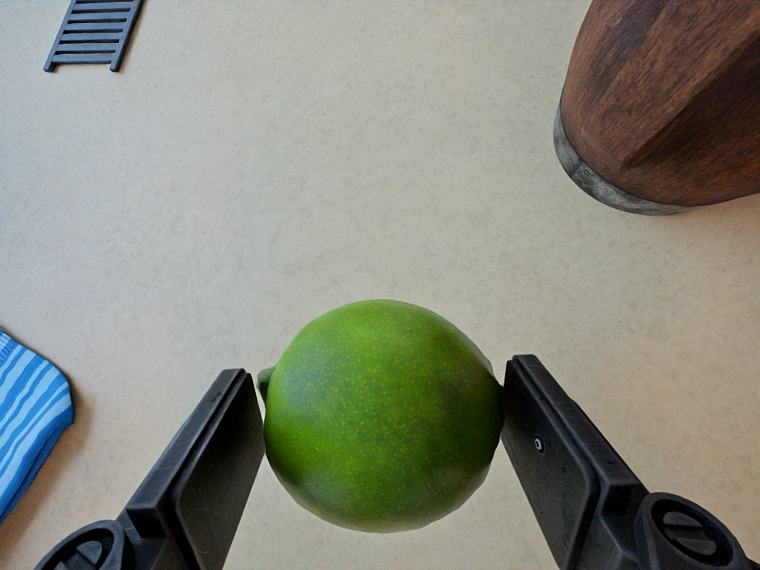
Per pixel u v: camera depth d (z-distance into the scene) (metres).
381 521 0.069
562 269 0.186
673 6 0.077
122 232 0.228
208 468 0.067
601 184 0.175
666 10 0.079
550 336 0.178
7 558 0.186
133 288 0.217
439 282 0.193
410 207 0.206
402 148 0.217
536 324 0.181
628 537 0.053
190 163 0.235
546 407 0.072
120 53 0.265
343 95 0.232
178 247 0.220
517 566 0.156
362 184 0.214
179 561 0.059
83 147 0.251
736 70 0.102
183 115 0.246
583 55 0.144
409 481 0.067
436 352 0.076
